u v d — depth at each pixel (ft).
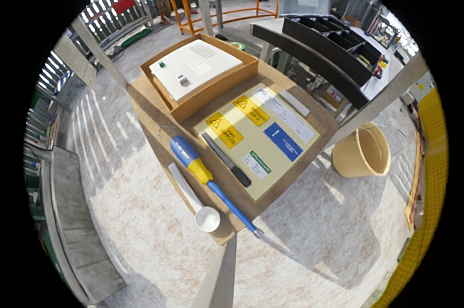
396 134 2.345
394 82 0.291
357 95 0.712
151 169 2.239
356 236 1.732
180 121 0.851
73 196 1.666
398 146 2.229
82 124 2.764
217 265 0.410
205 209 0.692
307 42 0.784
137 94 0.991
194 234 1.915
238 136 0.812
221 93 0.913
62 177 1.516
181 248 1.839
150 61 0.974
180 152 0.707
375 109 0.483
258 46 2.524
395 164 2.085
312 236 1.833
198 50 0.968
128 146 2.397
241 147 0.794
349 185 2.042
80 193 1.947
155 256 1.772
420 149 2.086
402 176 1.968
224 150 0.792
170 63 0.932
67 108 2.899
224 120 0.847
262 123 0.834
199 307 0.184
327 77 0.844
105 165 2.289
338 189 2.037
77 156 2.355
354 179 2.068
